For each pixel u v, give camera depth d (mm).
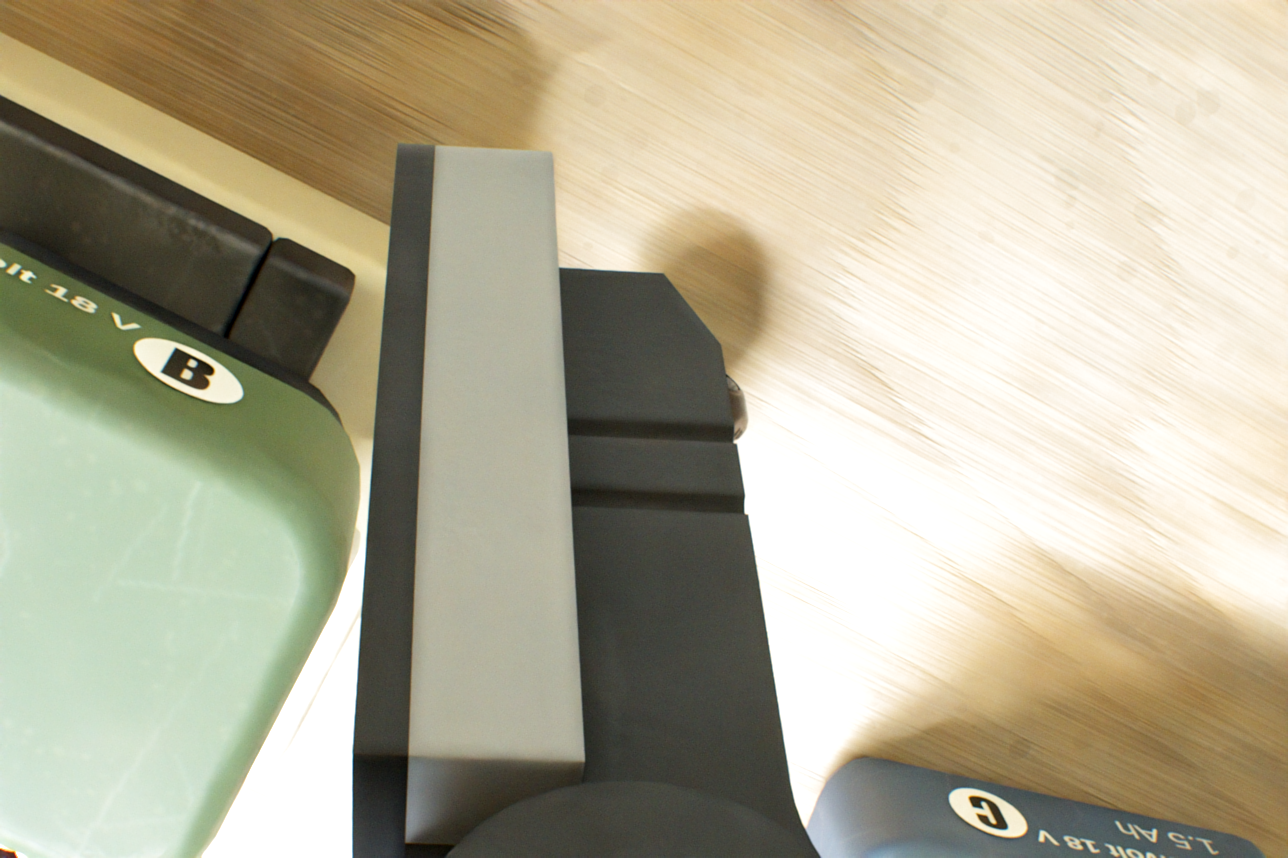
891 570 383
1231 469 382
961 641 389
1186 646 394
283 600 250
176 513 245
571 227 356
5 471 241
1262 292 370
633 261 359
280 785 388
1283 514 386
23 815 257
